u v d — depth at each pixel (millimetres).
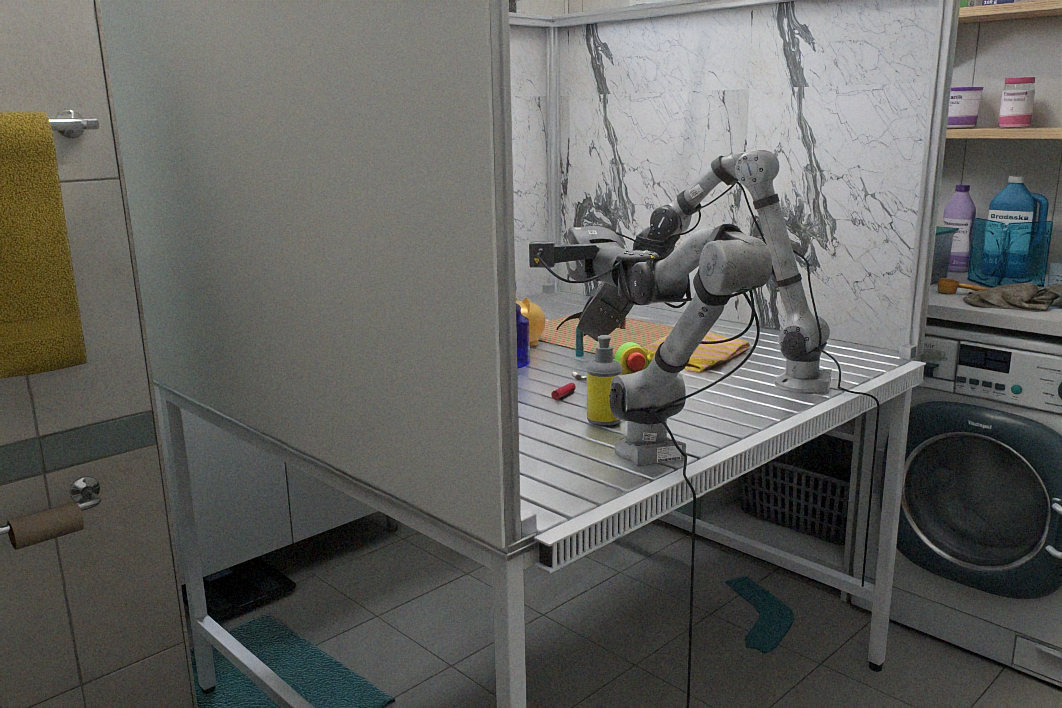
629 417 1416
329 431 1422
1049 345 1984
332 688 2179
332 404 1398
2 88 1321
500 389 1098
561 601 2560
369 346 1286
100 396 1498
